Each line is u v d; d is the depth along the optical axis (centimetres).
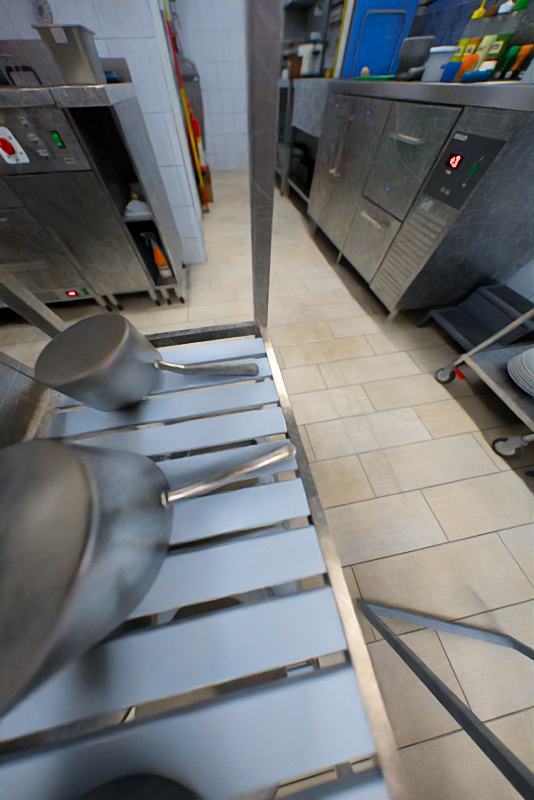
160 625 19.9
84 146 78.7
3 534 13.8
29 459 16.4
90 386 25.1
